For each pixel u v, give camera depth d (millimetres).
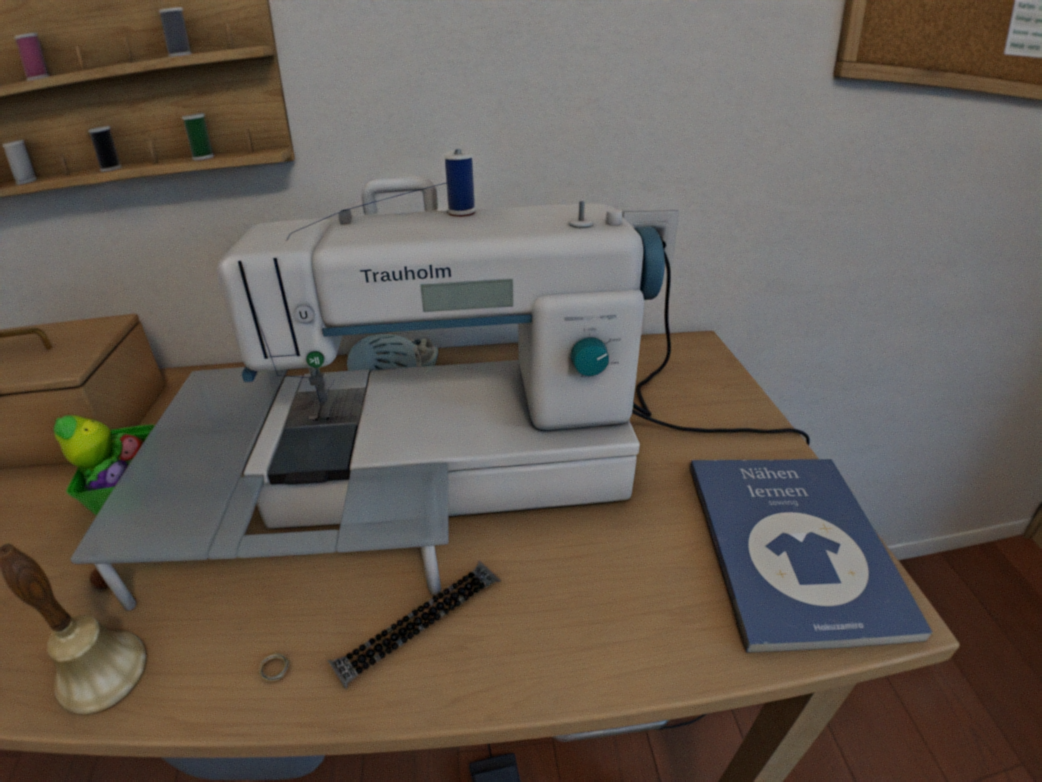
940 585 1312
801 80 736
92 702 397
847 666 429
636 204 815
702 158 787
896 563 514
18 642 445
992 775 913
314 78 679
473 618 485
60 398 612
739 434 695
